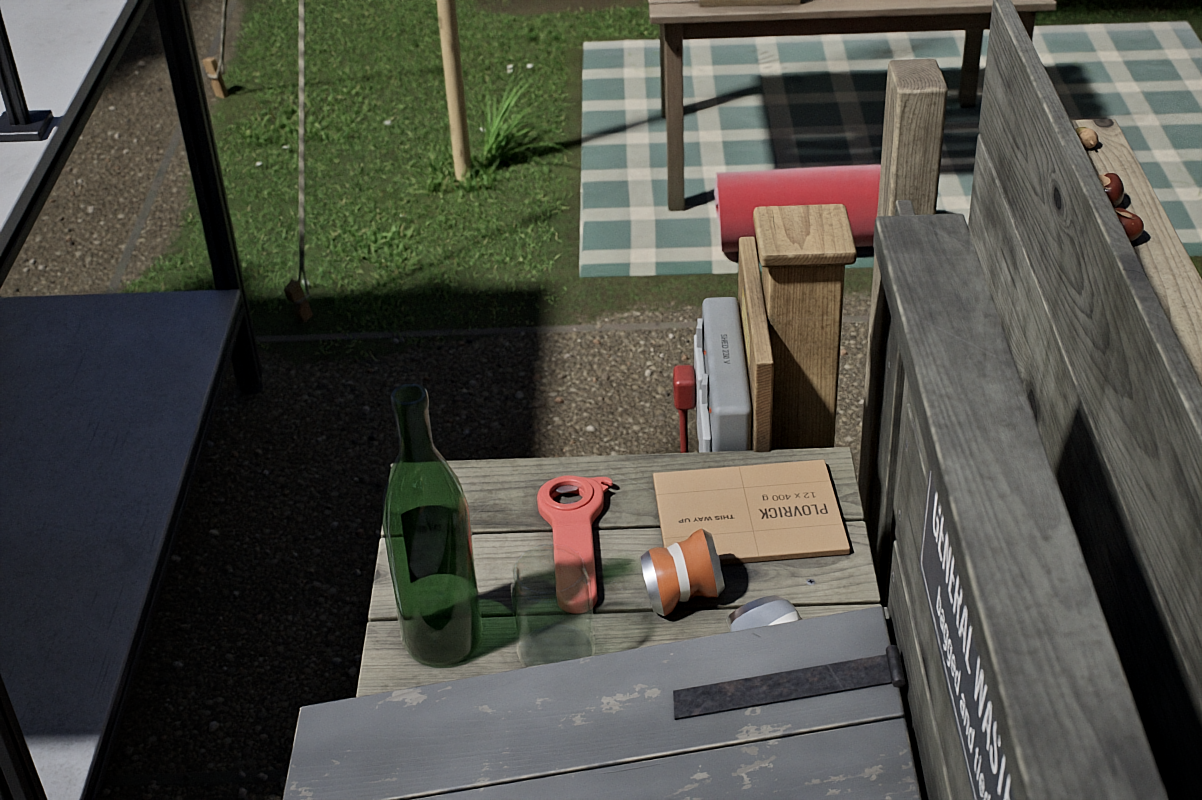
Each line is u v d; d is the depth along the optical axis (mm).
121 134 3871
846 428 2915
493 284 3316
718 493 1572
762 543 1514
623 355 3109
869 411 1864
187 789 2308
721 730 1220
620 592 1481
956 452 894
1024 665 768
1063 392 1319
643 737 1232
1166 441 1067
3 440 2573
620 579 1494
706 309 1759
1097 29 4173
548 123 3858
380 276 3350
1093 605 798
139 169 3734
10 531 2401
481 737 1268
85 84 2082
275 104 3972
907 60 1646
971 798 999
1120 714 743
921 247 1060
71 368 2722
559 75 4056
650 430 2925
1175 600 1060
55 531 2398
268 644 2529
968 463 886
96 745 2072
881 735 1184
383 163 3726
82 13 2237
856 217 3271
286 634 2545
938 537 1073
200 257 3427
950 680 1048
